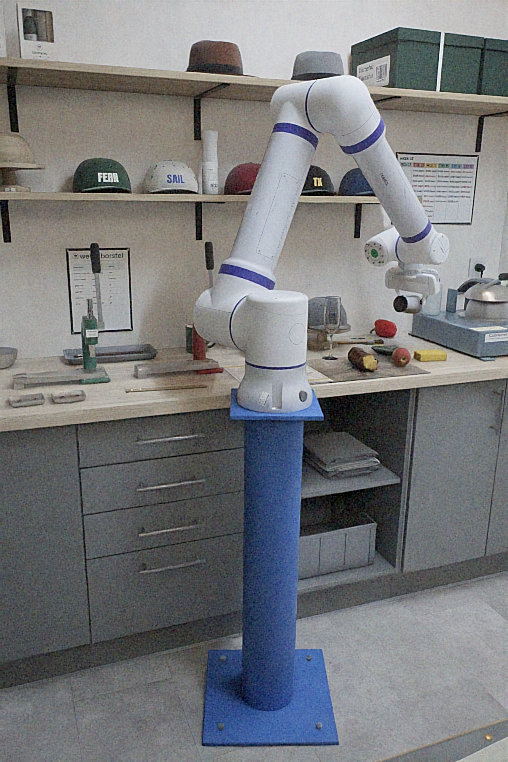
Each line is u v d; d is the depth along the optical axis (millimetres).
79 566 1871
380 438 2353
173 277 2344
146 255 2288
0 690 1956
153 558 1950
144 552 1934
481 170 2684
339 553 2286
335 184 2471
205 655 2128
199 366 2053
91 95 2090
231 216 2360
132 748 1770
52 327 2240
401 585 2430
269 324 1568
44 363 2158
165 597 2001
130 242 2257
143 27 2091
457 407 2213
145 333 2362
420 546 2323
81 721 1858
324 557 2266
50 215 2142
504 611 2376
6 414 1662
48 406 1728
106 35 2059
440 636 2236
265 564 1753
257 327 1585
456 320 2462
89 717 1872
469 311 2480
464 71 2187
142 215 2247
